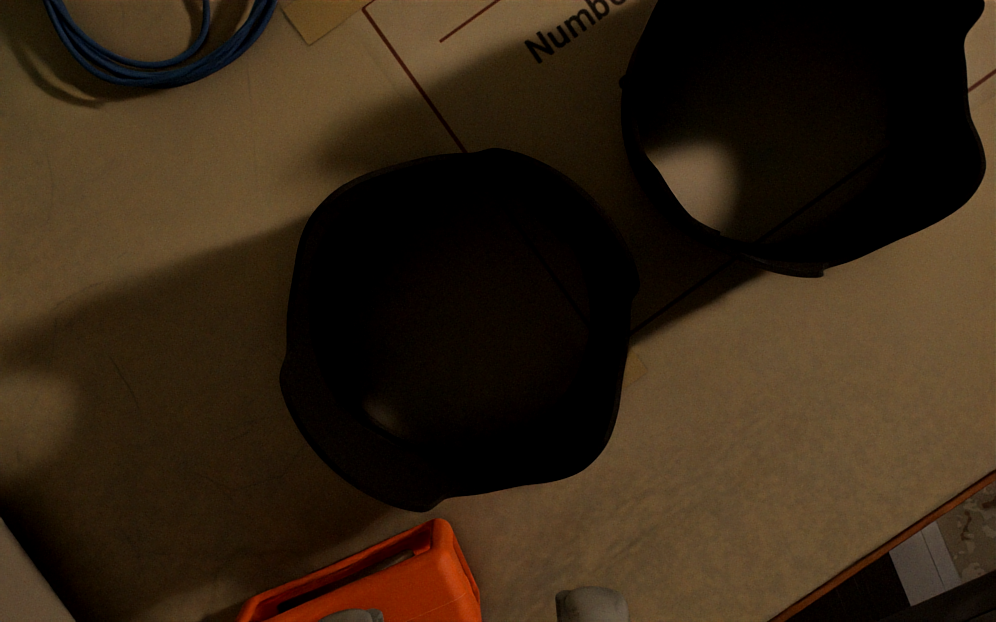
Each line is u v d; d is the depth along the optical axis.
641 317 0.424
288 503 0.424
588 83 0.418
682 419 0.428
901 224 0.382
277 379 0.421
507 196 0.420
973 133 0.371
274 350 0.420
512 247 0.421
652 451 0.428
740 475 0.430
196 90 0.413
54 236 0.414
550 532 0.429
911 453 0.433
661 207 0.397
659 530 0.430
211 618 0.425
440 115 0.417
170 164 0.414
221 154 0.415
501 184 0.409
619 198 0.421
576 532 0.429
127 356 0.418
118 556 0.422
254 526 0.424
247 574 0.425
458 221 0.420
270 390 0.421
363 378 0.422
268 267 0.418
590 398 0.398
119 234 0.415
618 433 0.427
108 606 0.423
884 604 0.962
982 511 1.220
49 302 0.415
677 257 0.424
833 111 0.423
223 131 0.414
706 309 0.426
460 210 0.420
